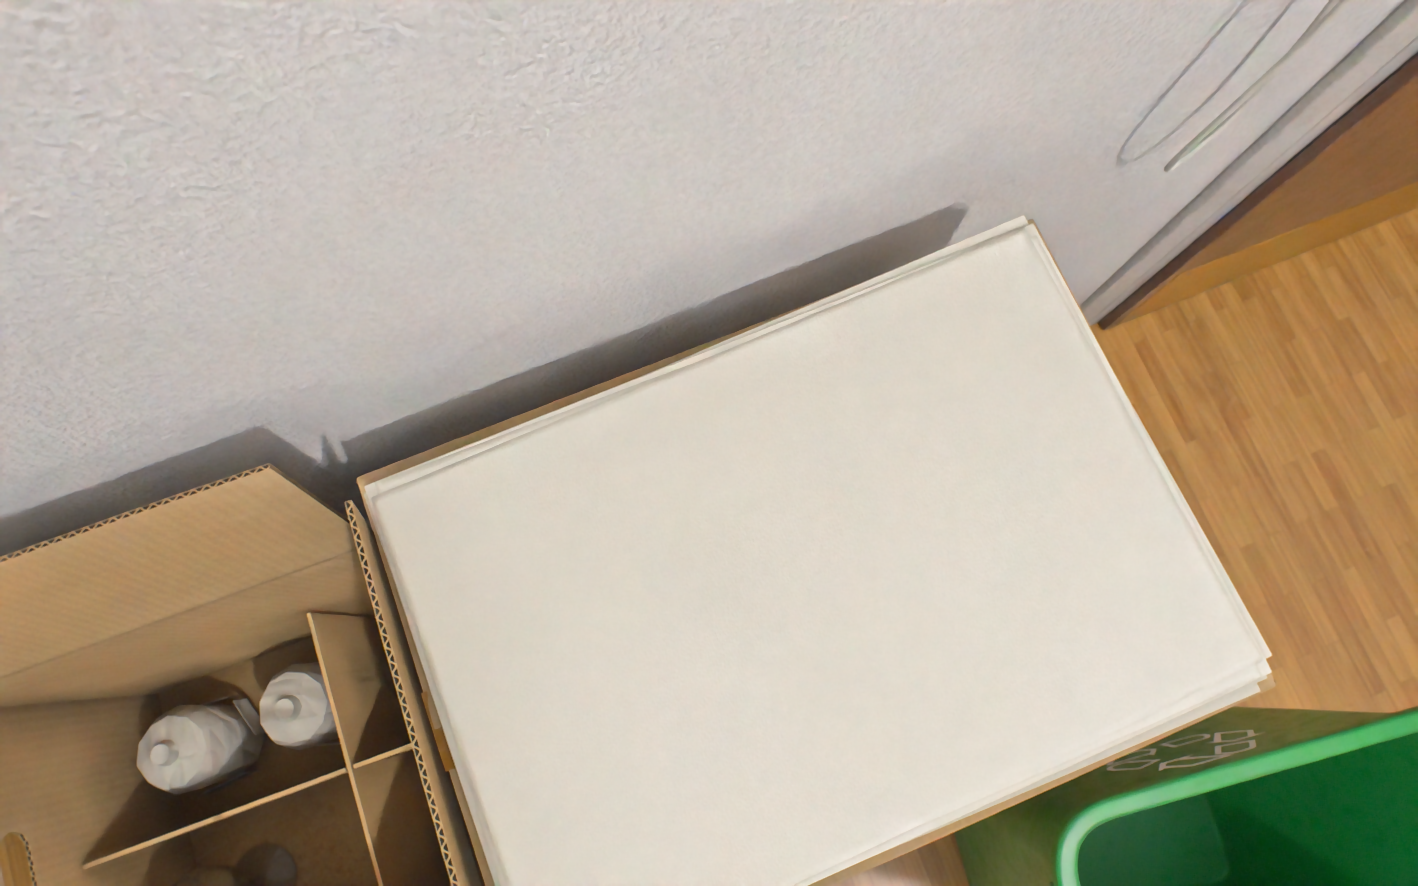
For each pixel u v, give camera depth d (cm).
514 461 53.5
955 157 56.9
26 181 29.7
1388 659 115.5
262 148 32.6
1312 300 127.3
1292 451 122.1
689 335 69.8
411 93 32.9
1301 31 58.7
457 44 31.4
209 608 61.0
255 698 85.8
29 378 40.7
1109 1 45.6
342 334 48.3
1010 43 45.9
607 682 50.5
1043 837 71.8
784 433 53.8
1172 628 50.9
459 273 46.9
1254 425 123.0
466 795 49.2
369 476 55.1
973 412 54.0
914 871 110.1
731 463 53.4
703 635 51.0
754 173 48.9
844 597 51.5
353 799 83.6
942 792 48.9
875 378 54.5
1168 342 126.0
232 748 78.4
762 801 48.9
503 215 43.2
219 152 31.9
